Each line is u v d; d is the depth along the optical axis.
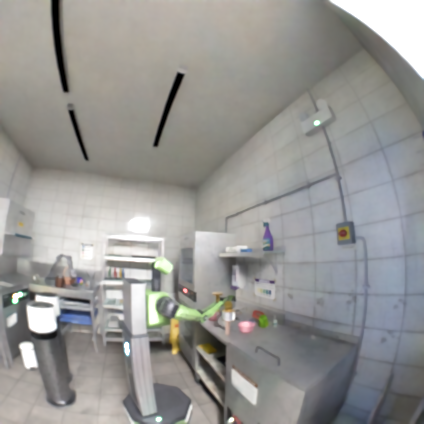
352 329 0.718
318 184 1.124
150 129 1.784
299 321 1.084
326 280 0.972
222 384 1.161
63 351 1.029
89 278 2.202
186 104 1.459
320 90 1.070
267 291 1.450
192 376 1.505
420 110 0.335
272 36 0.771
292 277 1.237
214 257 1.856
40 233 2.105
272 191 1.567
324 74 0.987
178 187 3.404
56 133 1.552
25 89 0.811
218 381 1.208
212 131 1.863
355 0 0.325
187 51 0.923
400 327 0.470
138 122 1.651
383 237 0.682
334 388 0.504
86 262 2.403
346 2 0.258
